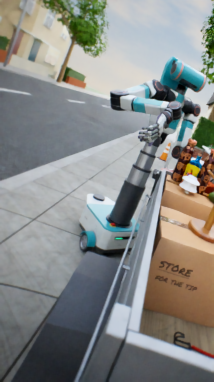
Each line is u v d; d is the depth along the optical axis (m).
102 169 3.693
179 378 0.408
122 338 0.392
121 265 0.848
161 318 0.904
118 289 0.937
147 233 0.777
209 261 0.925
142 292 0.506
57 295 1.368
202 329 0.938
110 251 1.811
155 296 0.912
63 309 0.833
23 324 1.184
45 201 2.208
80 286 0.896
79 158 3.727
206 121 7.880
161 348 0.407
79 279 0.911
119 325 0.408
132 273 0.674
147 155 1.834
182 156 1.518
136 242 1.140
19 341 1.127
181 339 0.857
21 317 1.206
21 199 2.084
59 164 3.167
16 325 1.174
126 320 0.422
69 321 0.818
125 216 1.855
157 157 6.397
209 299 0.945
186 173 1.474
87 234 1.766
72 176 2.980
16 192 2.153
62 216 2.097
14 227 1.732
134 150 6.076
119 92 1.351
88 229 1.870
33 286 1.364
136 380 0.402
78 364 0.792
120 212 1.844
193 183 1.338
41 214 2.003
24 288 1.338
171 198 1.305
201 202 1.342
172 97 1.738
